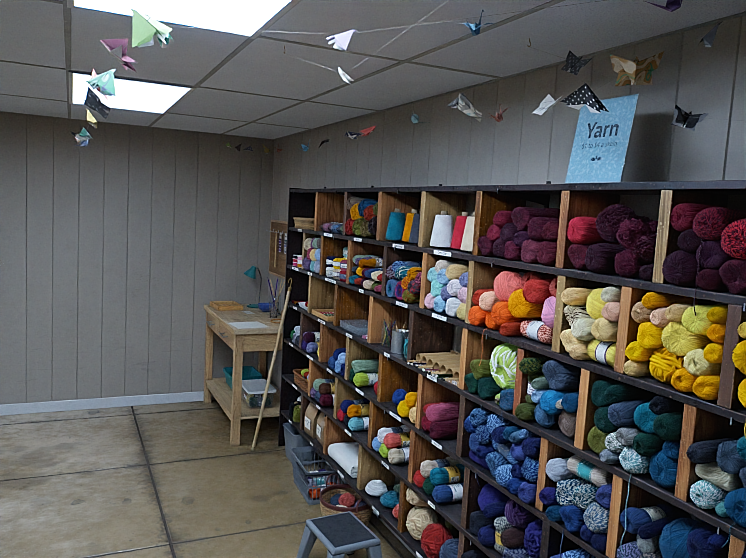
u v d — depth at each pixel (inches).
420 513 118.73
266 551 134.34
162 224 220.64
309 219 173.33
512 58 95.78
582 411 79.34
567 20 76.18
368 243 147.88
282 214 224.01
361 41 91.00
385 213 132.25
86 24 90.36
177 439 194.25
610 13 72.75
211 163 225.23
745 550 60.47
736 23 71.39
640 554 72.47
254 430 205.77
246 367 231.59
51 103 172.56
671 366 68.93
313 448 171.54
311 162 197.41
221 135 225.58
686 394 66.36
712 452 63.82
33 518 142.39
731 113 72.01
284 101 147.04
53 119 203.15
